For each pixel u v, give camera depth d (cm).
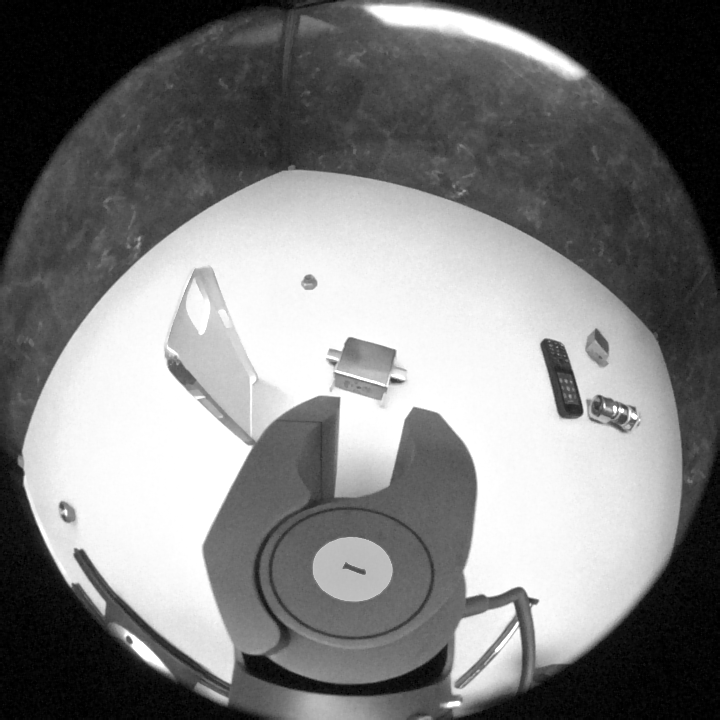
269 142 53.2
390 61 27.7
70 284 21.2
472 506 6.0
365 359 23.8
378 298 32.6
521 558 15.7
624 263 39.4
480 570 15.6
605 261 44.2
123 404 21.0
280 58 27.6
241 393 21.0
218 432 21.5
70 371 21.4
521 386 26.9
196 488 18.1
